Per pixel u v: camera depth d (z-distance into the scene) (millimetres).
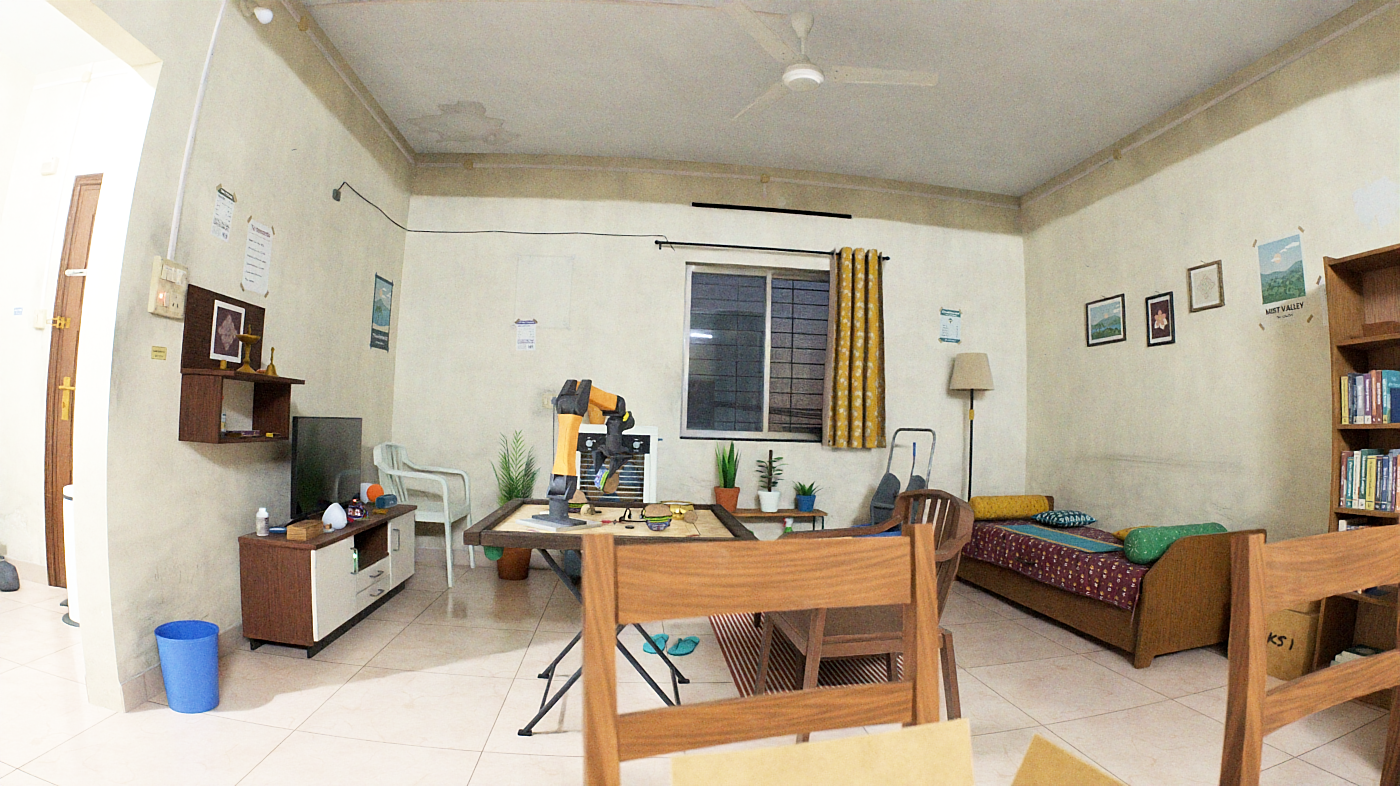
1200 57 2576
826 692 672
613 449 2383
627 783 1664
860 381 4421
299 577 2296
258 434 2441
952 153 4154
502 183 4428
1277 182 2443
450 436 4289
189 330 2002
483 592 3597
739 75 3339
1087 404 3989
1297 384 2367
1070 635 2894
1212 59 2566
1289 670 1959
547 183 4460
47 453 2498
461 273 4362
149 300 1774
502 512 2183
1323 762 1331
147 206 1719
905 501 2260
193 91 1867
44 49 2376
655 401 4444
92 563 1555
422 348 4304
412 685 2201
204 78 1902
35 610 2099
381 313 3973
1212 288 2907
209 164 2038
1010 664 2568
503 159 4438
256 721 1714
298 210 2782
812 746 544
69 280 2573
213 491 2185
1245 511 2633
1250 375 2656
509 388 4350
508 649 2700
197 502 2075
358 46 2939
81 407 1582
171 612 1867
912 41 2884
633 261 4487
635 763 1784
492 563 4255
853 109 3655
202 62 1885
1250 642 532
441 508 3889
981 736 1919
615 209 4497
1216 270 2874
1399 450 1685
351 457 3099
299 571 2298
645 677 1982
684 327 4597
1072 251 4172
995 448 4676
